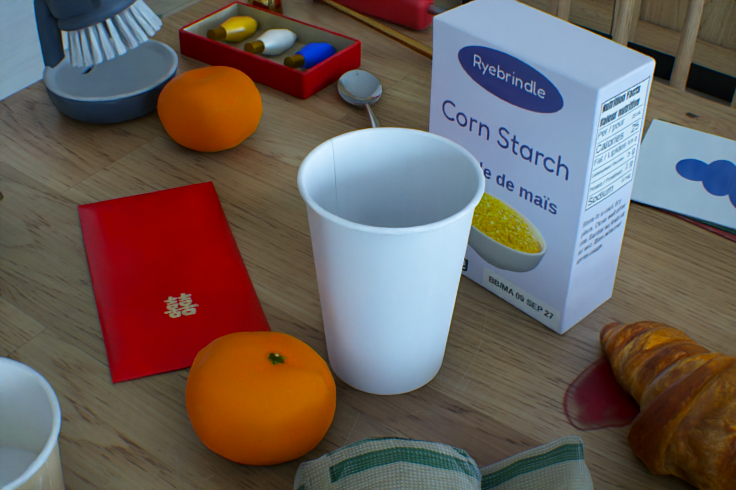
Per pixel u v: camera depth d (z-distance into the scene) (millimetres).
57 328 554
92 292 579
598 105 469
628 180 528
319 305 573
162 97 681
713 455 441
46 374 525
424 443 429
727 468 440
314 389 464
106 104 703
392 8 847
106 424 498
